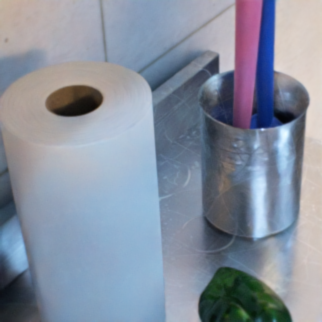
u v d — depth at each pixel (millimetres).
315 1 1194
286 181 766
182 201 849
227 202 780
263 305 649
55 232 596
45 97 592
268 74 749
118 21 818
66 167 555
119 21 819
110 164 561
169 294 747
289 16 1138
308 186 859
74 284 627
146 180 600
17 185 593
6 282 760
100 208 581
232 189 767
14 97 594
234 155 742
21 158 566
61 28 750
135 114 571
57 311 657
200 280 760
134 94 590
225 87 801
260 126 796
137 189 593
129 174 578
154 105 867
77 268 615
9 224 734
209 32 972
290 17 1142
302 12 1169
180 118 921
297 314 721
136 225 611
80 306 642
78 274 619
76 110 617
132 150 569
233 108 746
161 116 886
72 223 587
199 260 780
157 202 637
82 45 784
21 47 714
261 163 742
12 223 737
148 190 608
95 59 809
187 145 924
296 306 728
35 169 564
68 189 567
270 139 727
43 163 557
